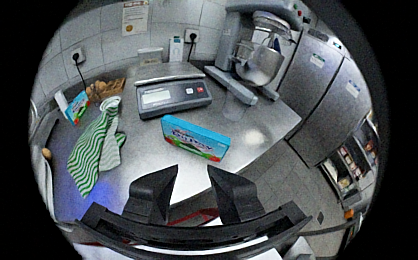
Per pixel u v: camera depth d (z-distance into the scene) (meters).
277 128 0.390
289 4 0.134
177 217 0.712
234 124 0.353
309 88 1.067
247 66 0.415
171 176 0.099
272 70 0.389
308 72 0.993
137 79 0.274
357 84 0.358
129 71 0.455
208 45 0.624
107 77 0.387
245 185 0.068
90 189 0.112
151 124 0.287
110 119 0.258
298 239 0.414
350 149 0.819
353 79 0.395
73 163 0.116
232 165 0.247
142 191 0.053
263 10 0.230
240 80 0.629
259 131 0.353
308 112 1.182
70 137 0.158
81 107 0.225
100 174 0.148
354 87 0.416
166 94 0.304
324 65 0.729
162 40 0.460
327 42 0.522
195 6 0.367
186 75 0.340
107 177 0.152
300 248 0.324
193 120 0.330
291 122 0.457
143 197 0.052
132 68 0.455
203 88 0.366
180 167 0.221
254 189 0.065
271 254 0.096
